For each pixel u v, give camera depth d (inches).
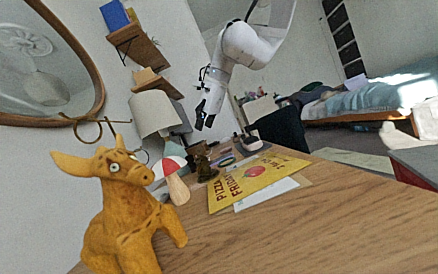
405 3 74.86
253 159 14.89
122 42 30.45
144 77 29.48
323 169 8.23
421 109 43.21
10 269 7.96
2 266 7.77
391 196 4.99
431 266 3.11
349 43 108.86
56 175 11.70
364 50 100.68
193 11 92.34
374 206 4.91
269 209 6.96
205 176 15.28
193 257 6.11
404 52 82.51
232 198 8.99
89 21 25.45
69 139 13.84
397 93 49.08
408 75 54.91
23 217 9.16
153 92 20.38
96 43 24.72
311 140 88.63
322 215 5.42
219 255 5.66
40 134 11.81
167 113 20.76
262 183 9.20
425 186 11.27
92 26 25.70
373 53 96.50
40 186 10.51
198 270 5.42
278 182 8.64
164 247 7.57
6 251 8.07
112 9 29.54
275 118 36.32
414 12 73.29
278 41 12.68
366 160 48.20
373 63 98.80
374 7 86.73
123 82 27.97
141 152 24.13
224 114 50.77
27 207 9.49
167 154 21.70
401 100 46.90
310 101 109.28
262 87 124.93
